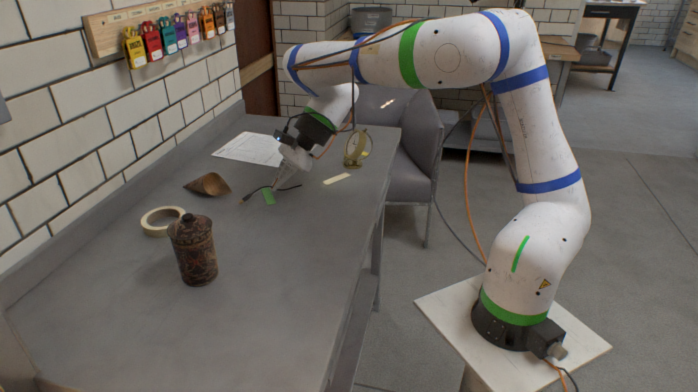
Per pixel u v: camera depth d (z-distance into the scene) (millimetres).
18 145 823
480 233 2484
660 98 4552
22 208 847
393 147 1433
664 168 3173
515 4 2810
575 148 3479
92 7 952
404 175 2168
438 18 791
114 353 724
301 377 683
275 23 2813
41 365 704
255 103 2827
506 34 718
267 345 737
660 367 1705
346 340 1581
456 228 2527
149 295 842
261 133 1540
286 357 716
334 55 896
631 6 4323
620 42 6441
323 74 957
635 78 5201
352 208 1110
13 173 820
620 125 3901
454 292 1004
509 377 810
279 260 932
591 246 2375
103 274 895
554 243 777
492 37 701
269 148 1424
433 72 751
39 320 787
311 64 965
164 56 1218
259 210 1104
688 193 2862
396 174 2171
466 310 956
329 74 948
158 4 1133
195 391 663
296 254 950
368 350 1782
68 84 916
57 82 889
